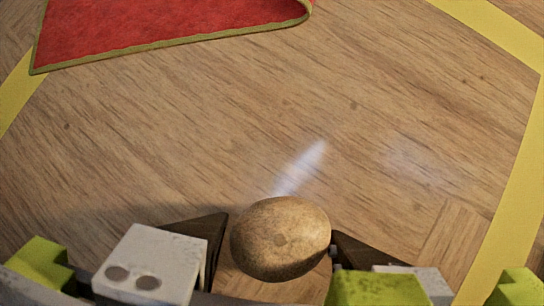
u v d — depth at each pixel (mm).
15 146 170
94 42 203
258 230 125
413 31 226
